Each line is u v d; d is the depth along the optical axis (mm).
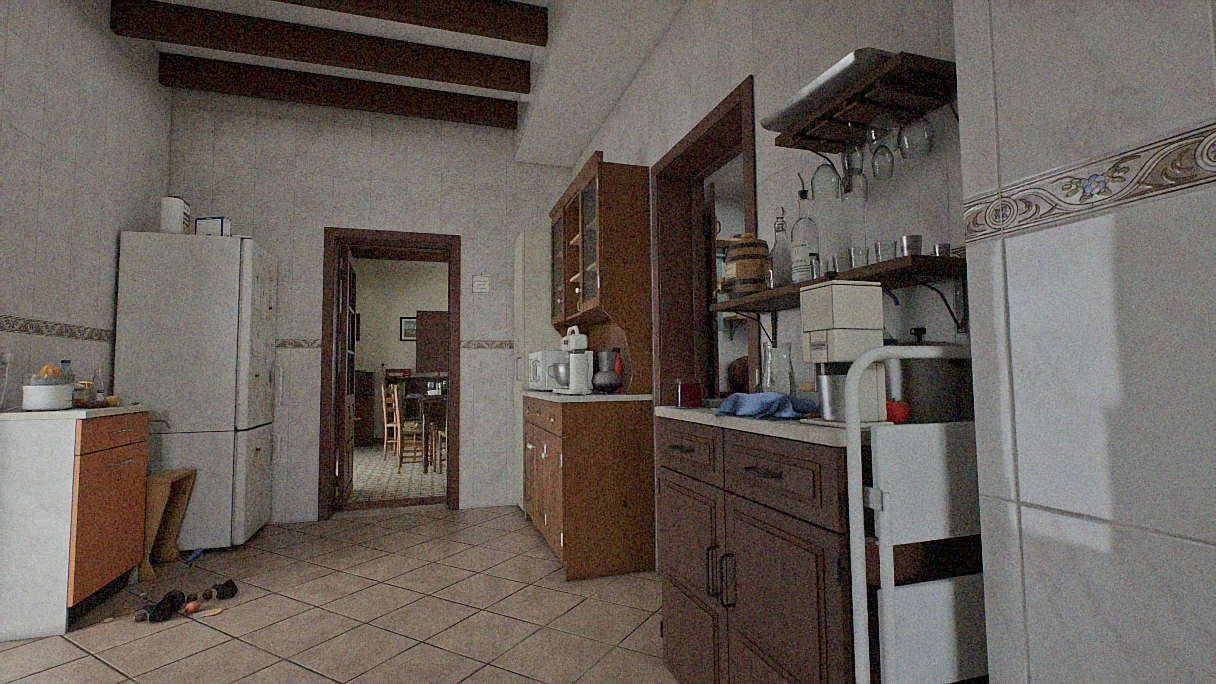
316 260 4026
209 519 3197
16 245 2395
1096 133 733
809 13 1743
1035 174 806
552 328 4034
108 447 2465
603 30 2808
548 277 4050
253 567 2968
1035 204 806
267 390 3698
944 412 1135
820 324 1105
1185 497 643
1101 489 724
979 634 978
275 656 2018
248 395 3309
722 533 1420
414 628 2229
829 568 1041
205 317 3256
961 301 1227
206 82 3704
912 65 1149
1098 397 728
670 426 1731
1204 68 631
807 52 1751
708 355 2961
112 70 3102
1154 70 675
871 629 1022
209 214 3841
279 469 3869
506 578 2770
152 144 3555
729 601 1384
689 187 2935
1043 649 790
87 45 2874
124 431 2524
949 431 988
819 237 1688
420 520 3897
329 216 4072
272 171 3977
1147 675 676
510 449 4357
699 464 1536
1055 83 782
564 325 4005
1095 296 732
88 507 2324
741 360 4785
